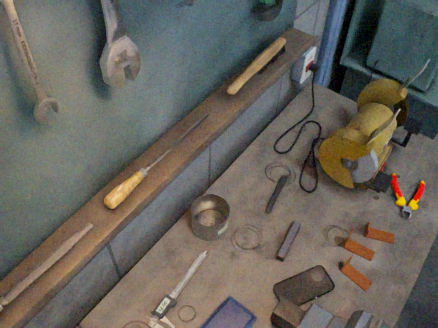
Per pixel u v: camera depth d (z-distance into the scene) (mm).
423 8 1427
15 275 700
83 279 970
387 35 1584
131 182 806
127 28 661
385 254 1105
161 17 716
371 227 1160
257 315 999
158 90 819
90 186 787
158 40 741
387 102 1235
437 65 1533
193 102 955
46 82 578
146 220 1094
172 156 878
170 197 1146
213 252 1108
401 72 1647
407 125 1248
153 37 726
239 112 969
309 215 1185
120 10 627
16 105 553
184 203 1244
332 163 1160
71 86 623
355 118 1180
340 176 1171
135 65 653
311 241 1131
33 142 613
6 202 623
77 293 977
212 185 1249
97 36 616
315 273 1071
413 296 1933
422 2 1451
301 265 1085
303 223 1168
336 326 863
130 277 1058
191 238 1134
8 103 540
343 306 1013
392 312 1000
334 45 1638
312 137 1379
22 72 535
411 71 1614
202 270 1075
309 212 1191
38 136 616
